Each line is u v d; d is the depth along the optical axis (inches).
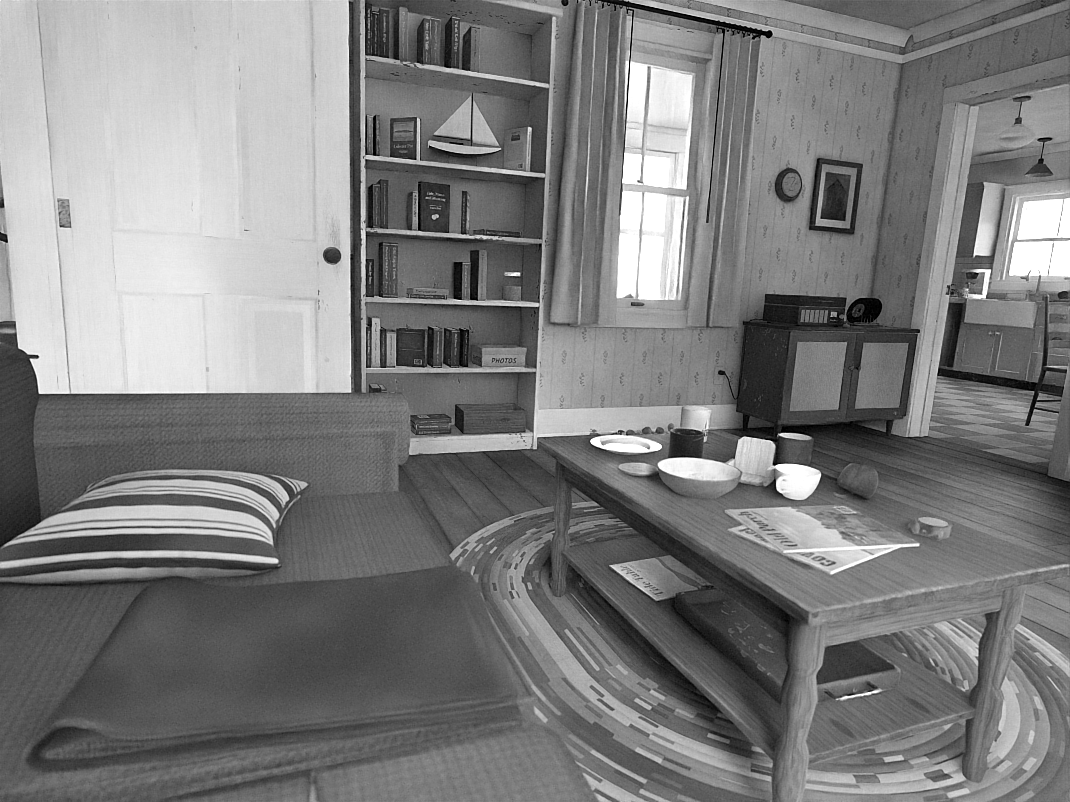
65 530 36.09
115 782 23.56
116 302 87.48
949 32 159.23
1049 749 54.14
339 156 92.69
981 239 302.81
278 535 44.84
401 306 138.18
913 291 169.93
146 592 33.39
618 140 144.08
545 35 130.60
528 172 131.34
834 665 53.50
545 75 131.10
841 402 161.69
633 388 161.71
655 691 59.31
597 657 64.51
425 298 131.65
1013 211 298.85
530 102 139.08
